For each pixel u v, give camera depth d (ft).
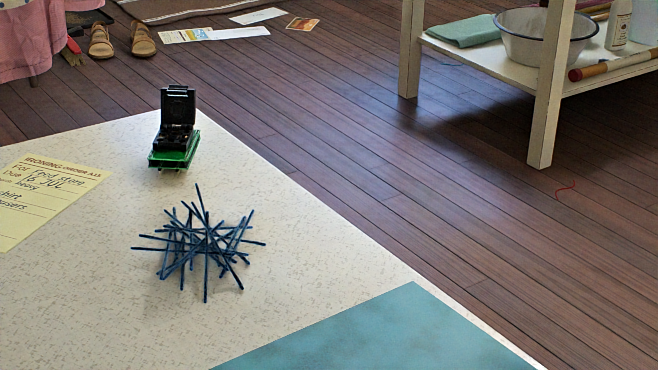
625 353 6.401
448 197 8.292
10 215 2.398
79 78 10.572
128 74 10.706
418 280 2.178
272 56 11.302
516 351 1.954
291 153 9.004
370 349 1.930
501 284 7.107
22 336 1.967
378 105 10.058
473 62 9.277
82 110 9.797
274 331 1.998
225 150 2.758
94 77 10.607
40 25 3.628
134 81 10.525
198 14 12.502
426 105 10.082
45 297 2.091
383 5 13.156
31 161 2.665
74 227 2.358
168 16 12.451
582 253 7.516
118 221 2.388
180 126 2.689
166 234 2.337
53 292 2.109
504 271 7.265
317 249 2.288
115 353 1.923
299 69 10.942
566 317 6.752
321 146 9.151
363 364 1.887
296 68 10.968
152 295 2.106
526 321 6.701
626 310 6.842
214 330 1.997
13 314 2.033
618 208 8.176
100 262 2.220
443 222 7.906
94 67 10.877
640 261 7.429
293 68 10.967
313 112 9.863
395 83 10.617
